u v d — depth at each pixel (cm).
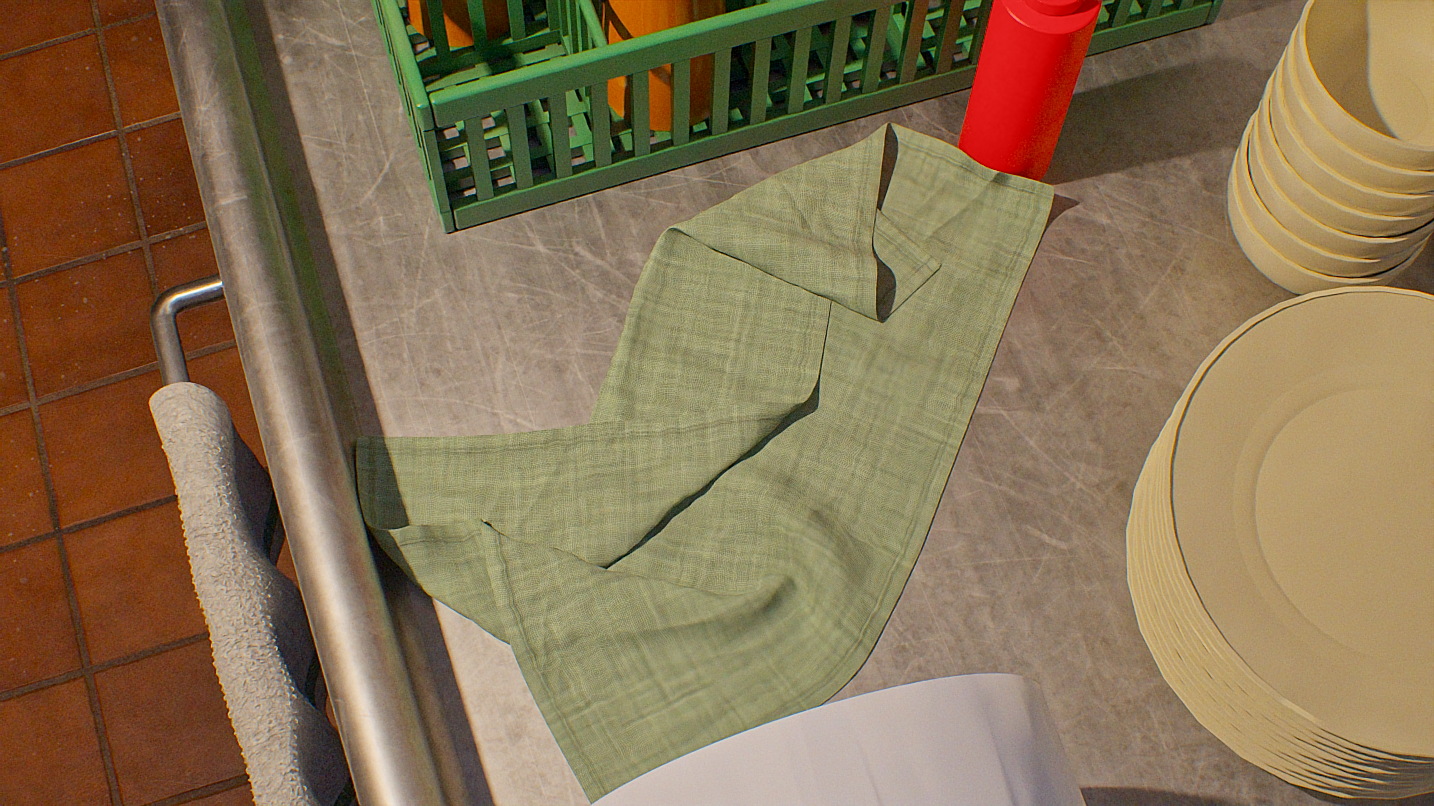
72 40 215.8
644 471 98.8
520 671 94.5
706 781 70.7
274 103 109.2
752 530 97.4
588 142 107.0
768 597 94.8
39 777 177.4
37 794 176.7
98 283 201.5
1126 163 108.7
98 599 185.7
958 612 96.4
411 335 102.6
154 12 217.7
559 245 105.3
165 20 104.0
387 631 89.1
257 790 92.3
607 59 95.6
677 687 94.2
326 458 92.2
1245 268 105.8
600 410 100.6
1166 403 101.9
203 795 177.3
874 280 102.5
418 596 96.1
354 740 86.0
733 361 102.1
